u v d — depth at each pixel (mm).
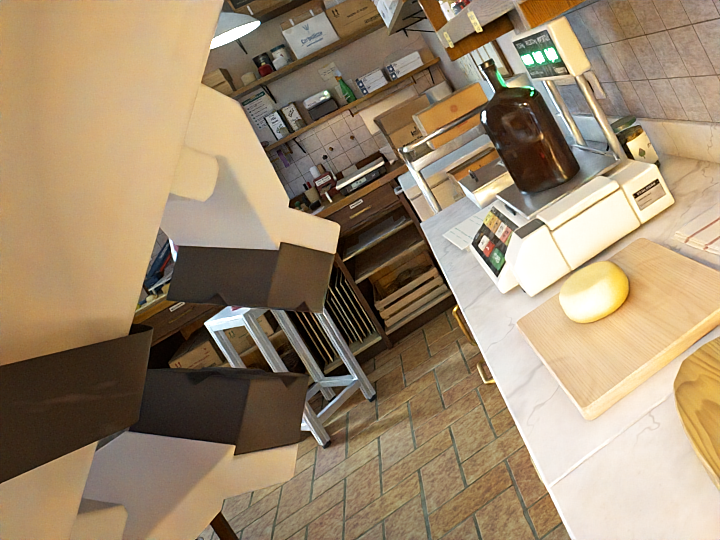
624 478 672
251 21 3734
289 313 3795
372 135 4538
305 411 3118
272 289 98
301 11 4436
